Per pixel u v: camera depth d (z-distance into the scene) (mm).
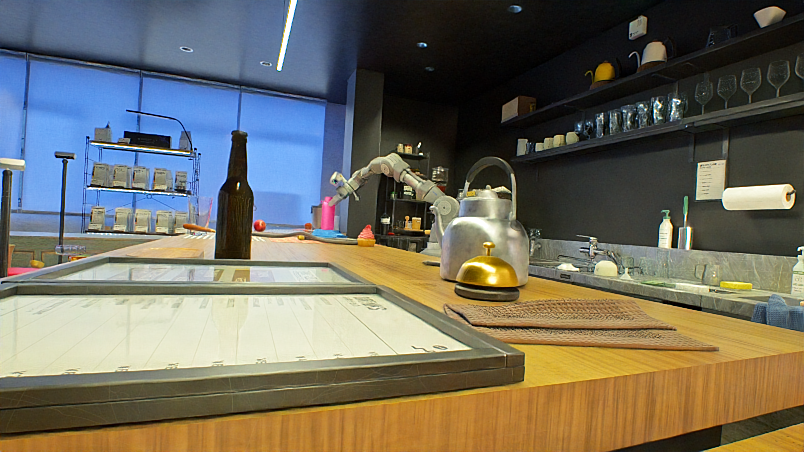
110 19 2785
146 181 3684
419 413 186
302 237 1586
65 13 2717
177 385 150
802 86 1609
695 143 2018
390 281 579
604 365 250
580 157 2743
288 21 1811
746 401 281
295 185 4358
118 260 527
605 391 228
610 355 272
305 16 2634
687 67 1950
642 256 2195
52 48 3336
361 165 3520
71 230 3689
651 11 2277
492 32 2705
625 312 388
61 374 145
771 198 1591
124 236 2719
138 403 146
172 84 3893
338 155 4588
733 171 1847
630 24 2365
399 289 510
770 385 292
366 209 3550
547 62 3098
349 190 2252
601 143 2329
